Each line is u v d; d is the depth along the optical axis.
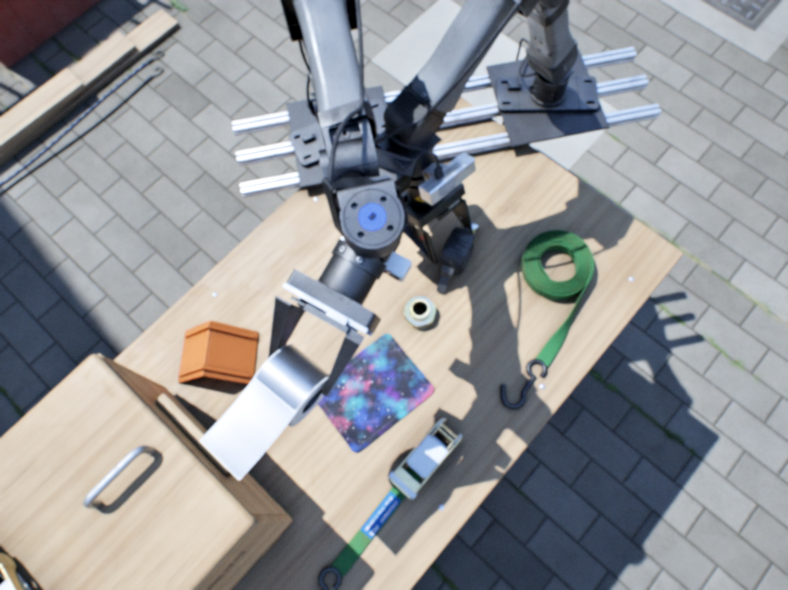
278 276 1.052
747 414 1.690
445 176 0.857
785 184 1.938
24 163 2.046
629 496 1.624
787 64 2.100
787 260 1.847
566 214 1.078
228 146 2.047
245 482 0.829
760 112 2.035
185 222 1.951
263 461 0.944
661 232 1.892
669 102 2.059
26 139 2.054
